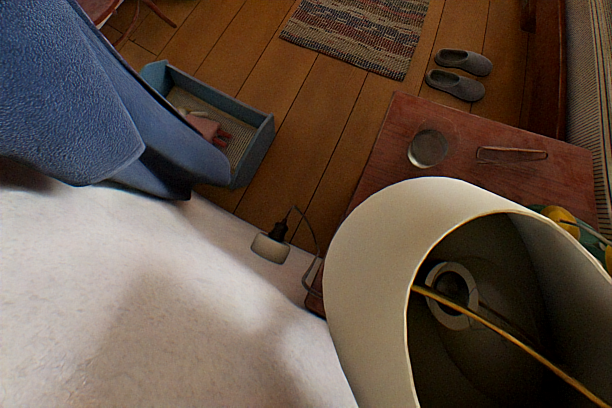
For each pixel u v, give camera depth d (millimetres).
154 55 1478
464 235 262
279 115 1295
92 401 140
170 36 1548
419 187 258
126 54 1481
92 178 293
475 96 1264
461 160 490
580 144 617
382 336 135
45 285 183
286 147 1210
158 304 219
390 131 532
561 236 150
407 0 1640
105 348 165
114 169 314
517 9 1587
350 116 1285
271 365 220
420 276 223
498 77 1354
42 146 236
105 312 186
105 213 329
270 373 212
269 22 1589
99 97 290
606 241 277
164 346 185
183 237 421
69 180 276
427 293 134
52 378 141
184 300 243
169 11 1648
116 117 312
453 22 1553
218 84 1385
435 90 1338
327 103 1324
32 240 213
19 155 228
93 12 1074
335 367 263
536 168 465
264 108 1314
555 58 852
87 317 176
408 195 243
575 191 433
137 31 1569
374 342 142
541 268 222
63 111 245
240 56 1473
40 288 179
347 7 1625
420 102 563
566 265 172
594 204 420
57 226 245
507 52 1431
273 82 1389
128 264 250
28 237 214
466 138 514
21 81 208
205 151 624
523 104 1261
